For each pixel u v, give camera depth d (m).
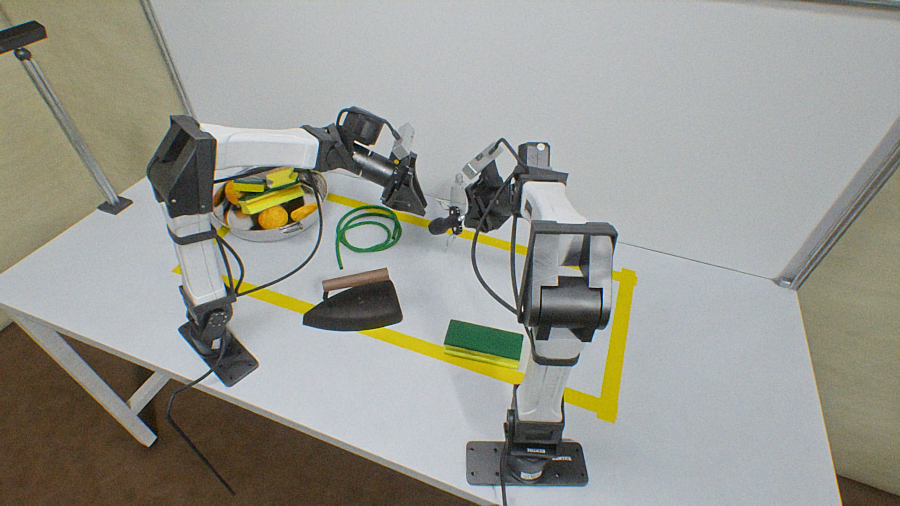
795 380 0.909
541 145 0.780
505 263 1.128
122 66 1.618
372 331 0.978
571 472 0.767
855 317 1.177
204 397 1.752
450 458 0.791
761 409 0.864
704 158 0.973
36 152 1.892
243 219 1.221
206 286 0.814
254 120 1.373
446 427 0.830
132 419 1.496
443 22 0.983
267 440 1.638
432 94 1.104
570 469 0.771
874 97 0.801
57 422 1.674
